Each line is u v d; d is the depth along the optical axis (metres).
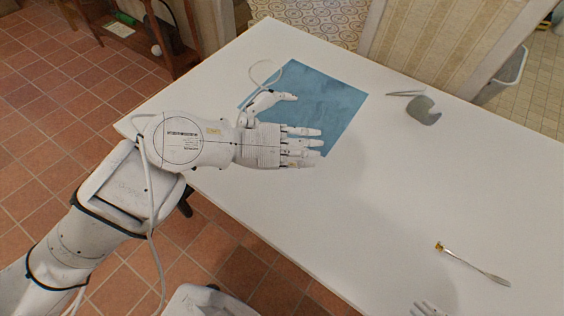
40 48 2.189
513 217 0.703
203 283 1.276
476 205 0.718
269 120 0.856
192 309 0.889
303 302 1.247
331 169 0.765
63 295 0.385
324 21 2.553
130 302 1.223
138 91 1.959
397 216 0.693
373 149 0.808
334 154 0.793
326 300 1.255
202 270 1.308
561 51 2.418
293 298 1.254
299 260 0.625
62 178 1.553
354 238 0.658
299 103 0.902
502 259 0.642
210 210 1.478
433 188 0.742
